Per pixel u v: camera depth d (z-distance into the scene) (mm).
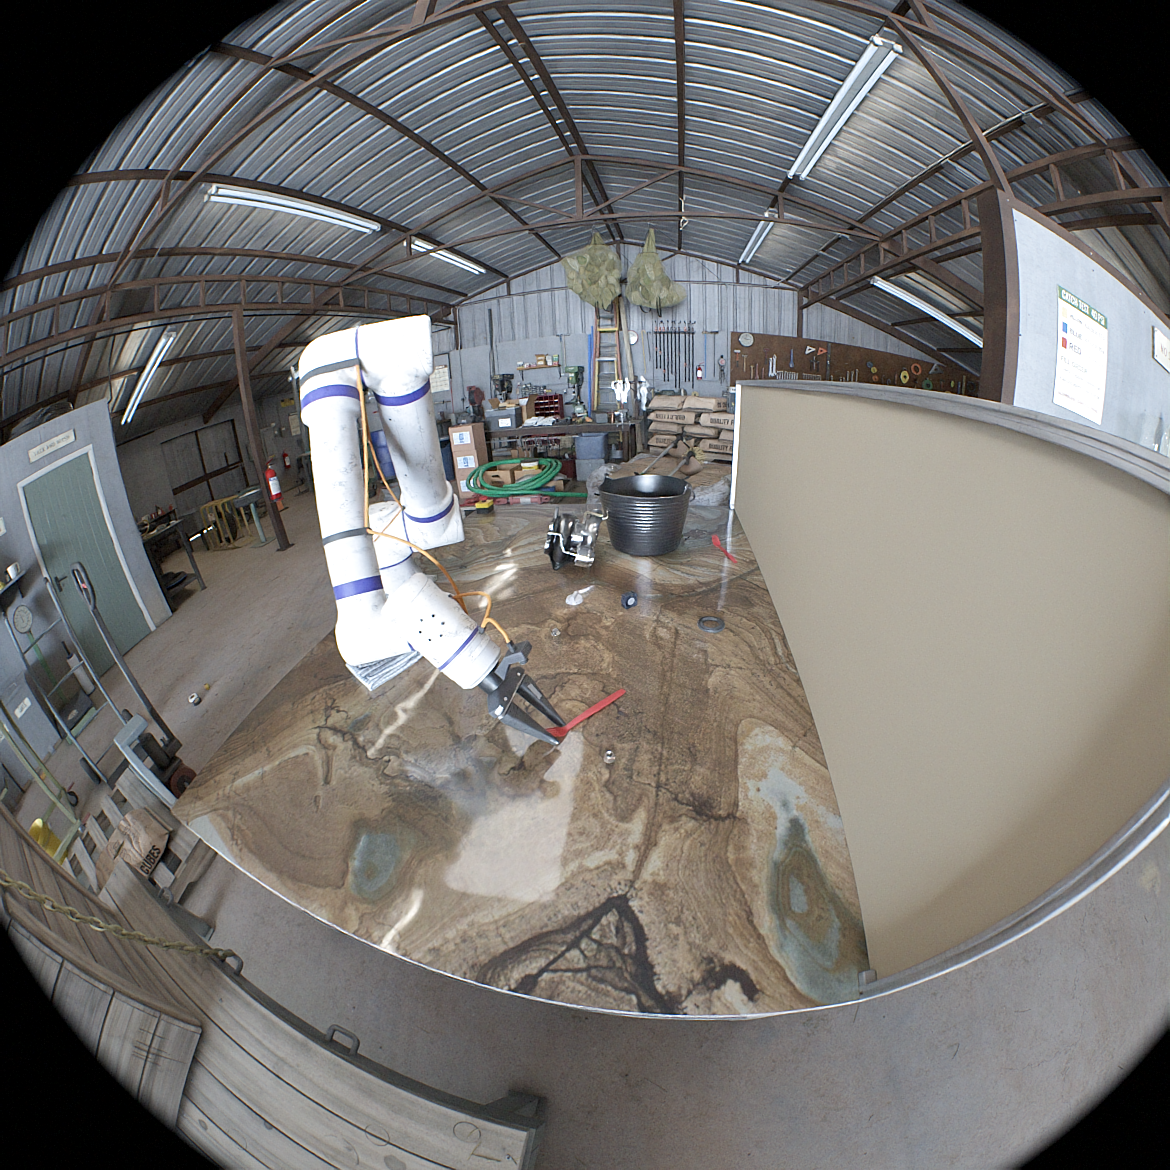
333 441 594
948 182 1401
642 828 558
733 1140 344
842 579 632
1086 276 389
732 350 6844
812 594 784
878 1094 356
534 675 878
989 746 252
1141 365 434
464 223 3890
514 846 530
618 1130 403
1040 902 126
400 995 694
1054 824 153
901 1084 356
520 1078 531
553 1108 458
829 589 691
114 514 1794
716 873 484
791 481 929
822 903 420
